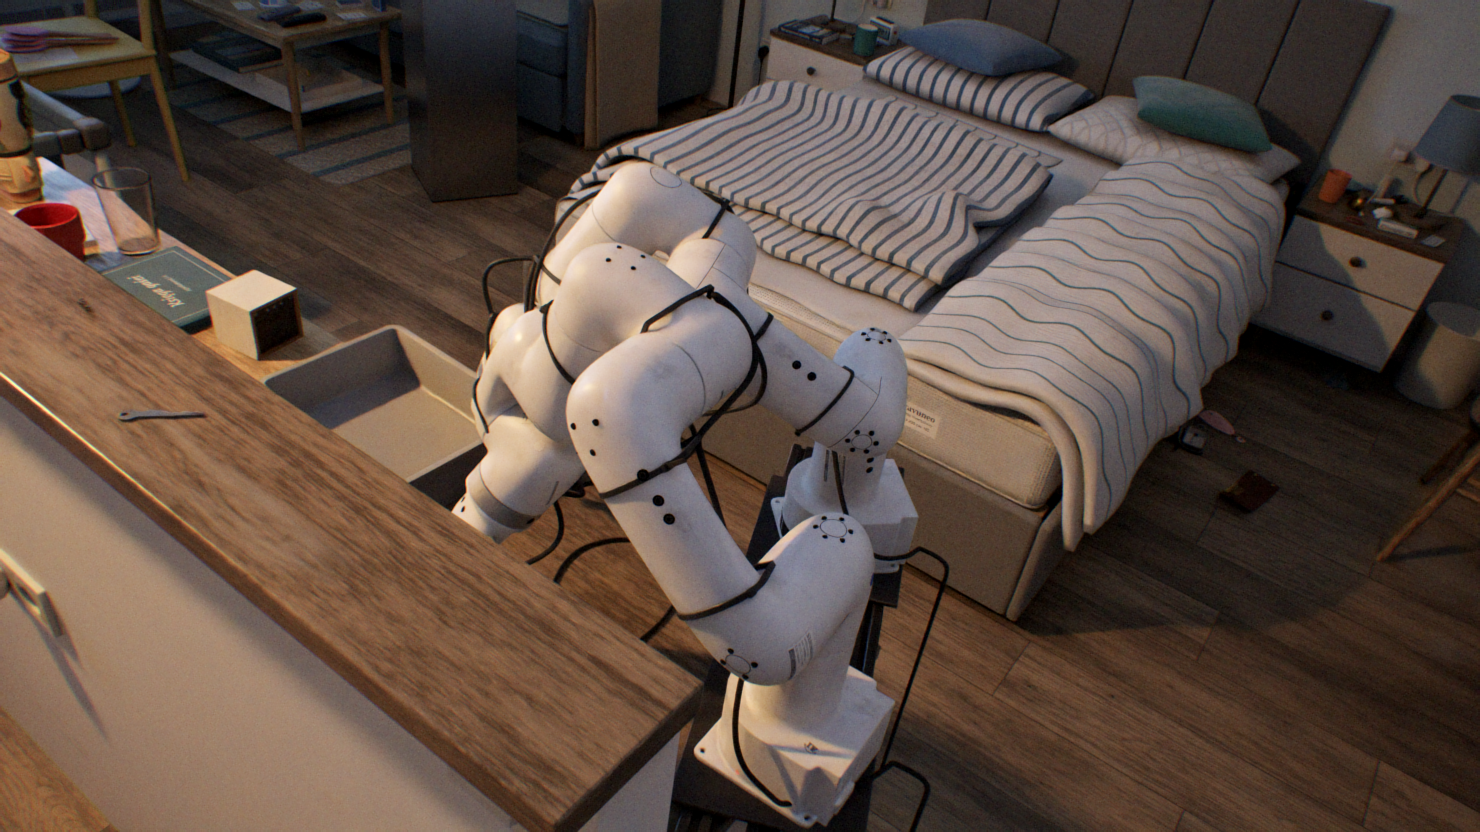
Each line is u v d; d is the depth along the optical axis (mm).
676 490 720
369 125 4069
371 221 3455
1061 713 2131
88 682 1340
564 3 4218
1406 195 3305
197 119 3937
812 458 1170
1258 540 2659
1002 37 3471
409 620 665
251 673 924
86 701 1398
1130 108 3352
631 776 622
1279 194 3254
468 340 2961
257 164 3693
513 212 3626
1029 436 2087
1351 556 2652
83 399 800
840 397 965
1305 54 3254
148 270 1638
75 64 3093
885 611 2305
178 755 1222
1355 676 2313
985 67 3355
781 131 2986
